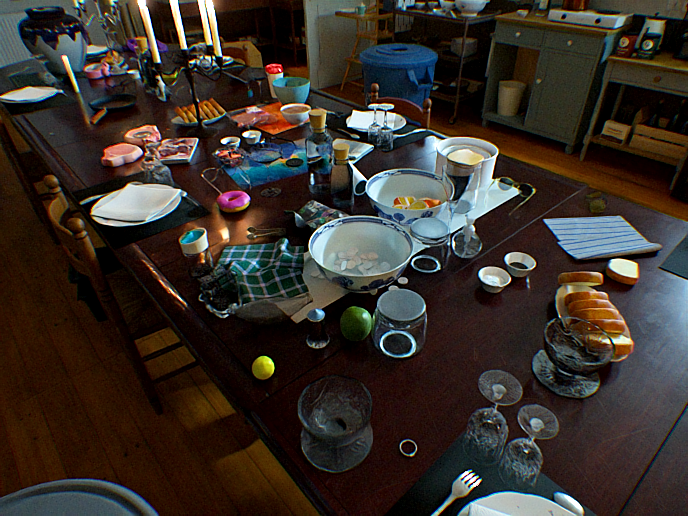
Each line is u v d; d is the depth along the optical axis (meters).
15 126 2.101
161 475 1.531
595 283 1.042
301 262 1.185
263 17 6.311
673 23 2.941
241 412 0.860
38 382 1.848
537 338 0.996
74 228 1.203
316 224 1.303
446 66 4.582
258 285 1.125
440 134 1.957
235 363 0.946
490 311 1.066
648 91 3.350
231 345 0.987
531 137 3.899
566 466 0.762
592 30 3.091
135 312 1.522
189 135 1.952
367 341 0.993
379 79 3.250
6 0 4.490
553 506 0.685
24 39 2.596
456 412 0.847
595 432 0.812
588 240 1.295
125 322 1.442
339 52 5.025
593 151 3.652
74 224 1.200
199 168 1.704
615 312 0.955
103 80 2.683
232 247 1.278
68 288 2.325
